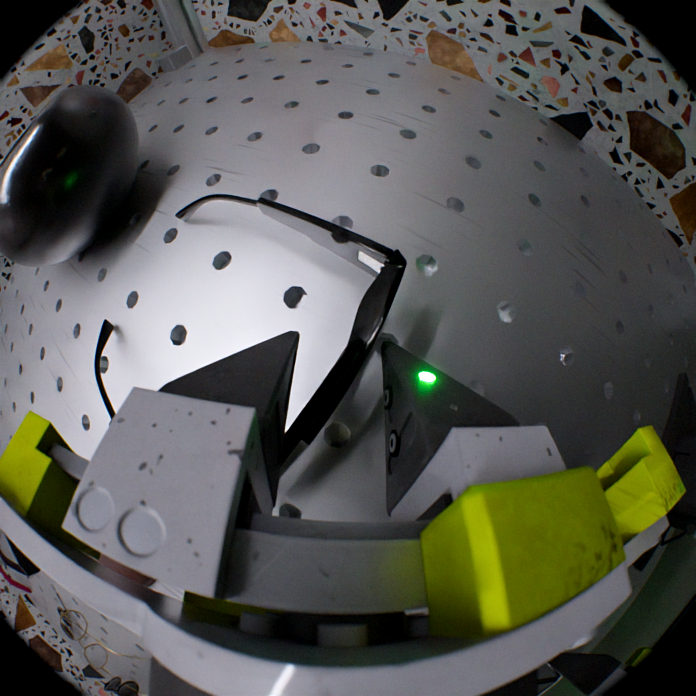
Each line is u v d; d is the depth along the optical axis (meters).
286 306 0.141
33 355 0.146
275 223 0.149
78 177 0.088
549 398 0.128
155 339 0.141
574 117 0.141
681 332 0.126
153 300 0.145
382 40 0.172
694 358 0.120
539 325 0.134
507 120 0.163
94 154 0.090
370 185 0.151
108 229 0.158
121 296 0.147
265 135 0.163
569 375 0.129
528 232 0.143
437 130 0.159
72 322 0.147
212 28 0.173
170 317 0.143
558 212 0.146
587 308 0.135
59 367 0.142
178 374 0.138
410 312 0.138
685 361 0.123
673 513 0.069
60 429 0.135
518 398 0.129
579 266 0.139
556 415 0.126
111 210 0.139
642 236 0.143
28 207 0.067
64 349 0.144
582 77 0.089
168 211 0.156
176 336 0.148
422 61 0.182
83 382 0.140
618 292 0.135
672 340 0.127
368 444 0.129
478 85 0.173
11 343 0.151
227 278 0.145
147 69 0.182
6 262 0.154
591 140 0.150
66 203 0.091
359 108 0.165
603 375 0.127
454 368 0.133
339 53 0.187
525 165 0.153
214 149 0.163
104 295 0.148
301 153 0.157
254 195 0.153
